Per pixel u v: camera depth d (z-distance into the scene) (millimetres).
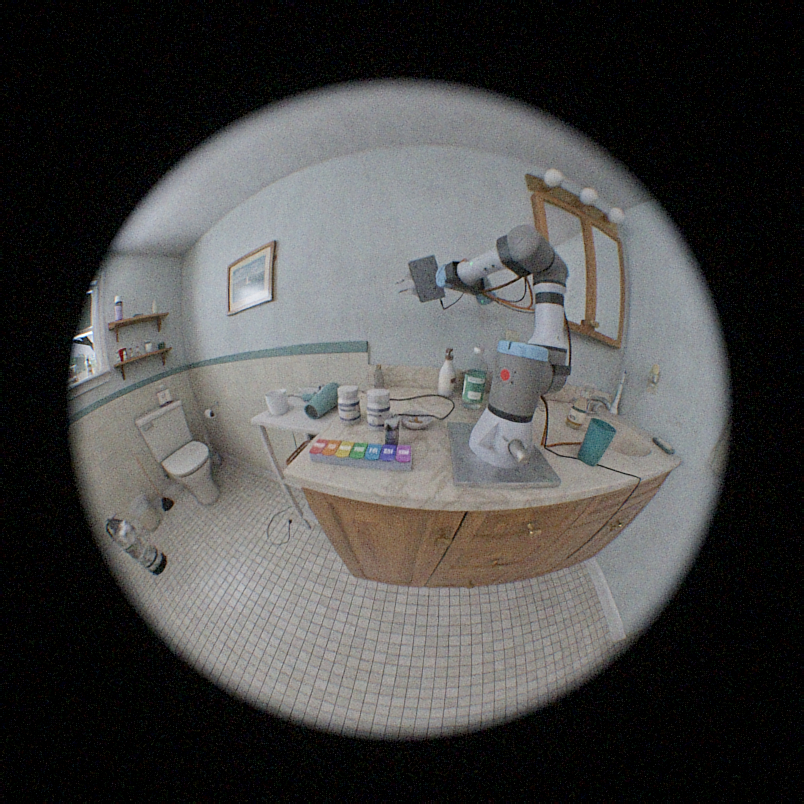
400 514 290
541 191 253
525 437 253
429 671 209
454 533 302
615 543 343
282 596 460
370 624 424
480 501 224
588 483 209
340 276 593
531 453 296
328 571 654
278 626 309
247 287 618
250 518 831
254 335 738
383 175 357
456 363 687
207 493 781
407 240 506
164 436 626
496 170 265
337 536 376
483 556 356
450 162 286
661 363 242
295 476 258
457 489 247
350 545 407
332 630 369
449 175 329
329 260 564
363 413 490
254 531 755
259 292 629
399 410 515
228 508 836
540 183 227
